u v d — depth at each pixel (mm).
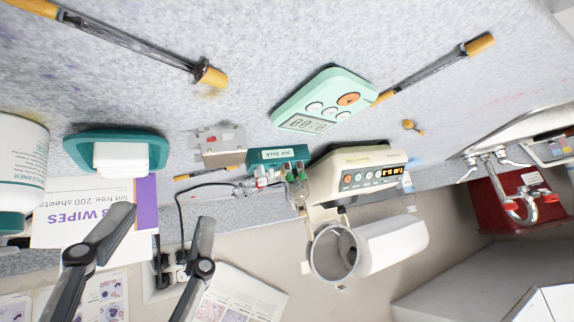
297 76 170
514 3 142
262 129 248
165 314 480
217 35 120
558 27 188
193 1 100
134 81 138
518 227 807
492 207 884
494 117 406
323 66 165
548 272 696
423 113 306
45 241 229
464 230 1097
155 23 106
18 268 390
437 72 206
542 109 406
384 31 143
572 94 369
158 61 128
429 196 1057
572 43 217
